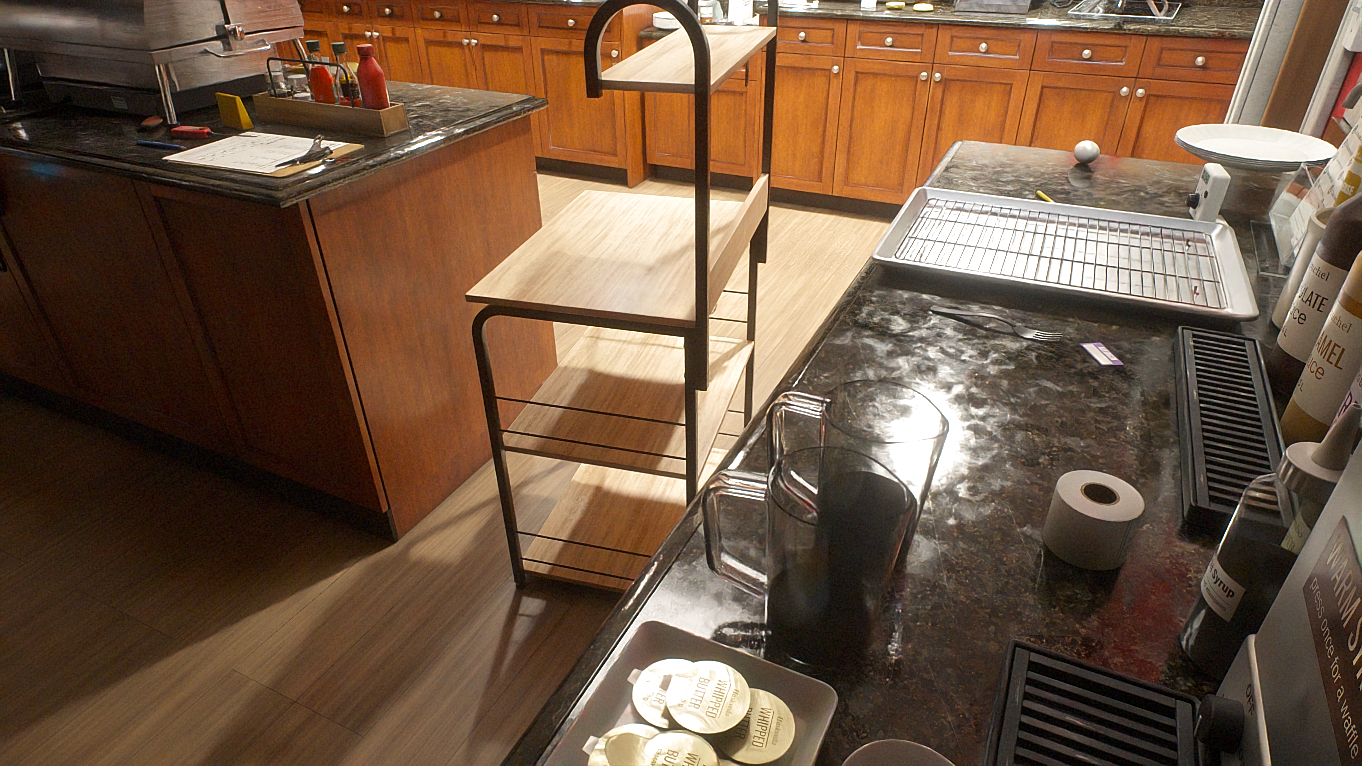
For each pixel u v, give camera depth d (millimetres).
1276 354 836
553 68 4119
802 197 3984
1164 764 484
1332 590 379
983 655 558
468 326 2041
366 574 1887
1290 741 385
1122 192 1376
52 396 2443
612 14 1131
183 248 1756
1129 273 1051
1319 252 777
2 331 2370
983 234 1216
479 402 2154
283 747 1509
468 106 1969
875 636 573
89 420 2409
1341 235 749
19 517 2073
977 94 3338
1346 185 960
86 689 1624
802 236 3656
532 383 2367
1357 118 1314
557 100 4200
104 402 2283
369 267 1700
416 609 1794
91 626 1763
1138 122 3129
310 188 1489
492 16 4128
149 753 1501
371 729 1539
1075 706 500
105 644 1720
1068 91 3189
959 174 1470
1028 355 909
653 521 1965
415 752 1497
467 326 2037
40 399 2493
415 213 1785
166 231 1742
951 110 3412
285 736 1528
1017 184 1419
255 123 1849
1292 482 471
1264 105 2320
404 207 1751
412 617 1774
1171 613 588
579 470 2140
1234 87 2944
